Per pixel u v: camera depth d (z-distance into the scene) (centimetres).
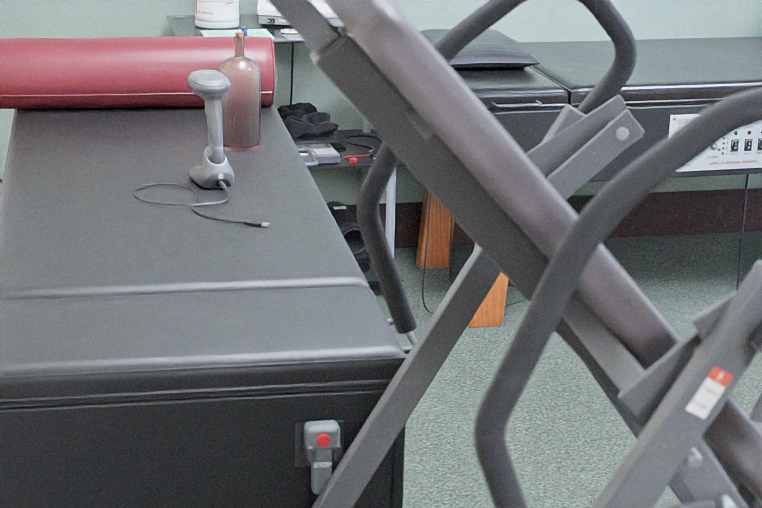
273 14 416.8
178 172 305.5
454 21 454.5
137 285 242.8
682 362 151.4
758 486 165.9
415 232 473.0
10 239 262.8
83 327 224.8
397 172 465.9
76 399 212.8
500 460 141.1
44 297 239.1
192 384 215.2
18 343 218.3
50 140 326.7
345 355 219.1
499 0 200.0
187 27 414.3
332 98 453.7
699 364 145.5
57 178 298.9
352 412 221.3
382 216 468.8
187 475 219.6
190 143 326.9
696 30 472.9
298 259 256.8
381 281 210.3
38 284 241.8
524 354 138.0
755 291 143.5
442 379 377.8
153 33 435.6
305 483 223.6
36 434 213.1
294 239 267.0
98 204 283.4
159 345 219.1
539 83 393.9
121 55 348.1
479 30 200.6
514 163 149.8
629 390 151.4
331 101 453.9
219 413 217.4
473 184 168.6
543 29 461.5
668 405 146.9
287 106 443.6
